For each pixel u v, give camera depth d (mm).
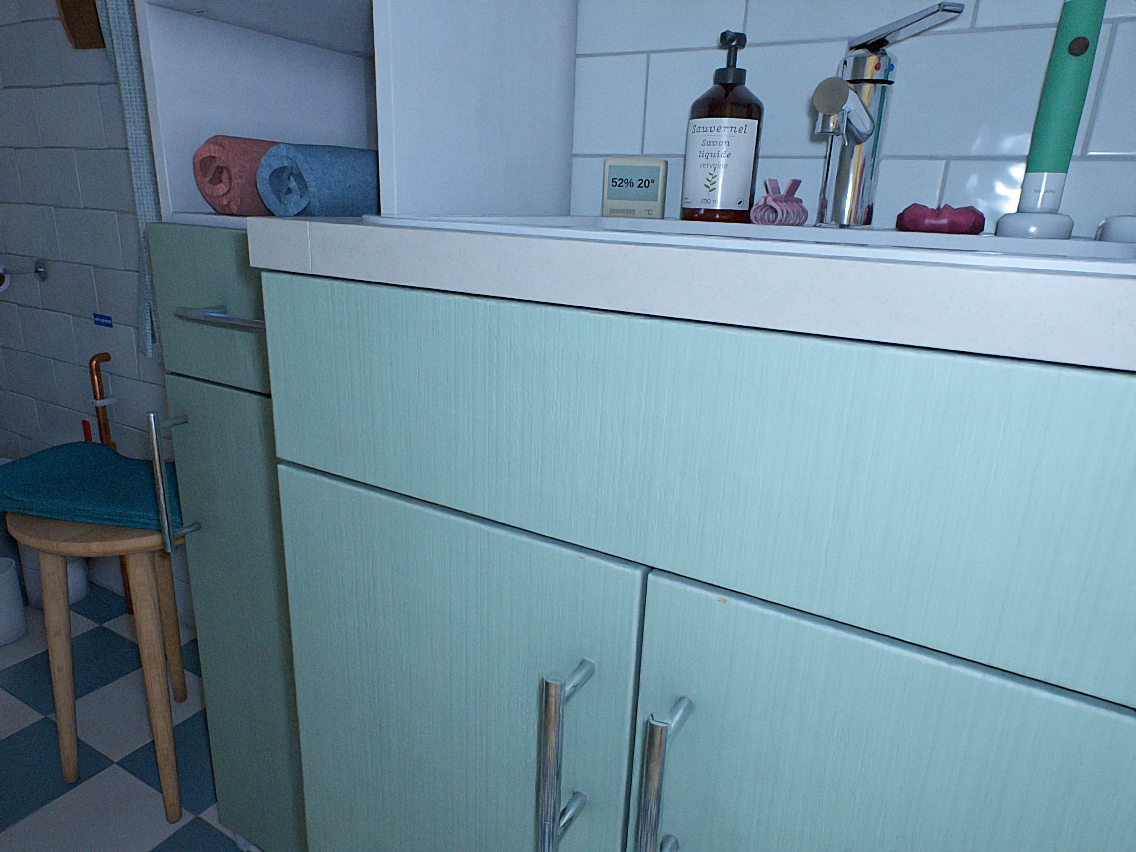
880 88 606
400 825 520
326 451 464
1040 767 296
